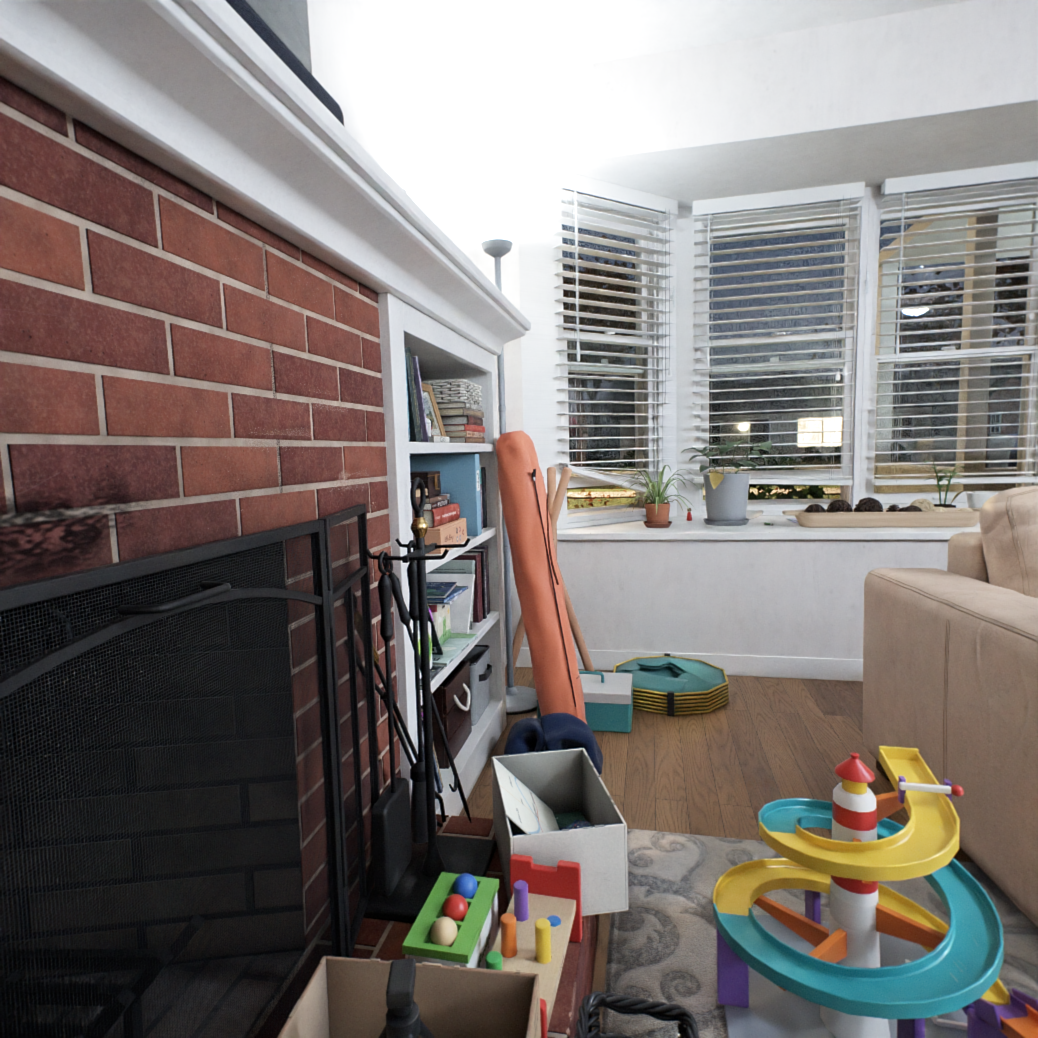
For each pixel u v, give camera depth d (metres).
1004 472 3.052
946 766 1.495
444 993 0.725
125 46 0.596
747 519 2.974
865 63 2.452
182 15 0.594
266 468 0.922
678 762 2.017
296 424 1.000
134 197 0.696
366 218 1.040
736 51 2.529
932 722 1.548
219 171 0.768
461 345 1.804
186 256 0.771
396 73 2.204
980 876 1.464
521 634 2.641
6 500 0.560
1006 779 1.283
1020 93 2.371
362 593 1.128
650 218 3.153
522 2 2.274
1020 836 1.250
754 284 3.159
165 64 0.628
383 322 1.311
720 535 2.698
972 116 2.457
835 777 1.911
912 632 1.634
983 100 2.394
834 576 2.648
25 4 0.529
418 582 1.123
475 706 2.048
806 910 1.291
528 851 1.057
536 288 2.822
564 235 2.855
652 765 2.002
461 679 1.903
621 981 1.195
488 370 2.105
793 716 2.336
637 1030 1.098
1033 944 1.273
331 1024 0.749
